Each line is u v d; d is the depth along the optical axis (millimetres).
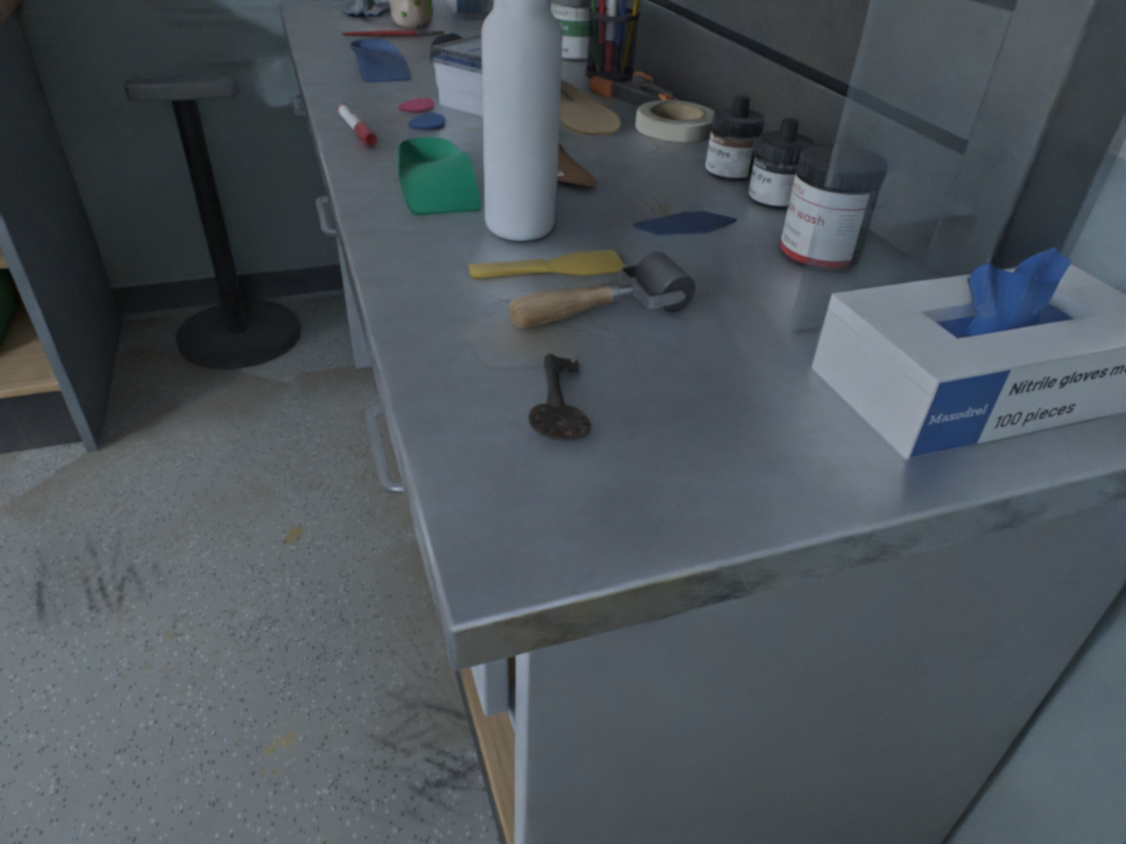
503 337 662
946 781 903
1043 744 883
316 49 1387
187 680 1429
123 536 1697
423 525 487
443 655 1494
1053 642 762
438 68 1128
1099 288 629
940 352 542
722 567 474
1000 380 536
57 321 1769
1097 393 584
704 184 956
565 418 565
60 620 1520
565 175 931
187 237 2313
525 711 536
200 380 2156
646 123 1081
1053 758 873
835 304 602
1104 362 563
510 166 756
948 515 522
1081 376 564
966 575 623
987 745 876
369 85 1227
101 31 1957
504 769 1135
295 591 1599
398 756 1332
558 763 590
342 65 1312
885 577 583
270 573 1633
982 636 700
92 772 1289
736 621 553
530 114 727
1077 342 561
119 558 1648
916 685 717
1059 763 867
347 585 1617
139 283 2346
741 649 578
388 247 786
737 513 506
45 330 1700
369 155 986
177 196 2238
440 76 1134
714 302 725
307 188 2341
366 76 1243
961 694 764
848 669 653
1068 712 844
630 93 1192
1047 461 562
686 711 606
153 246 2297
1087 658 811
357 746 1343
